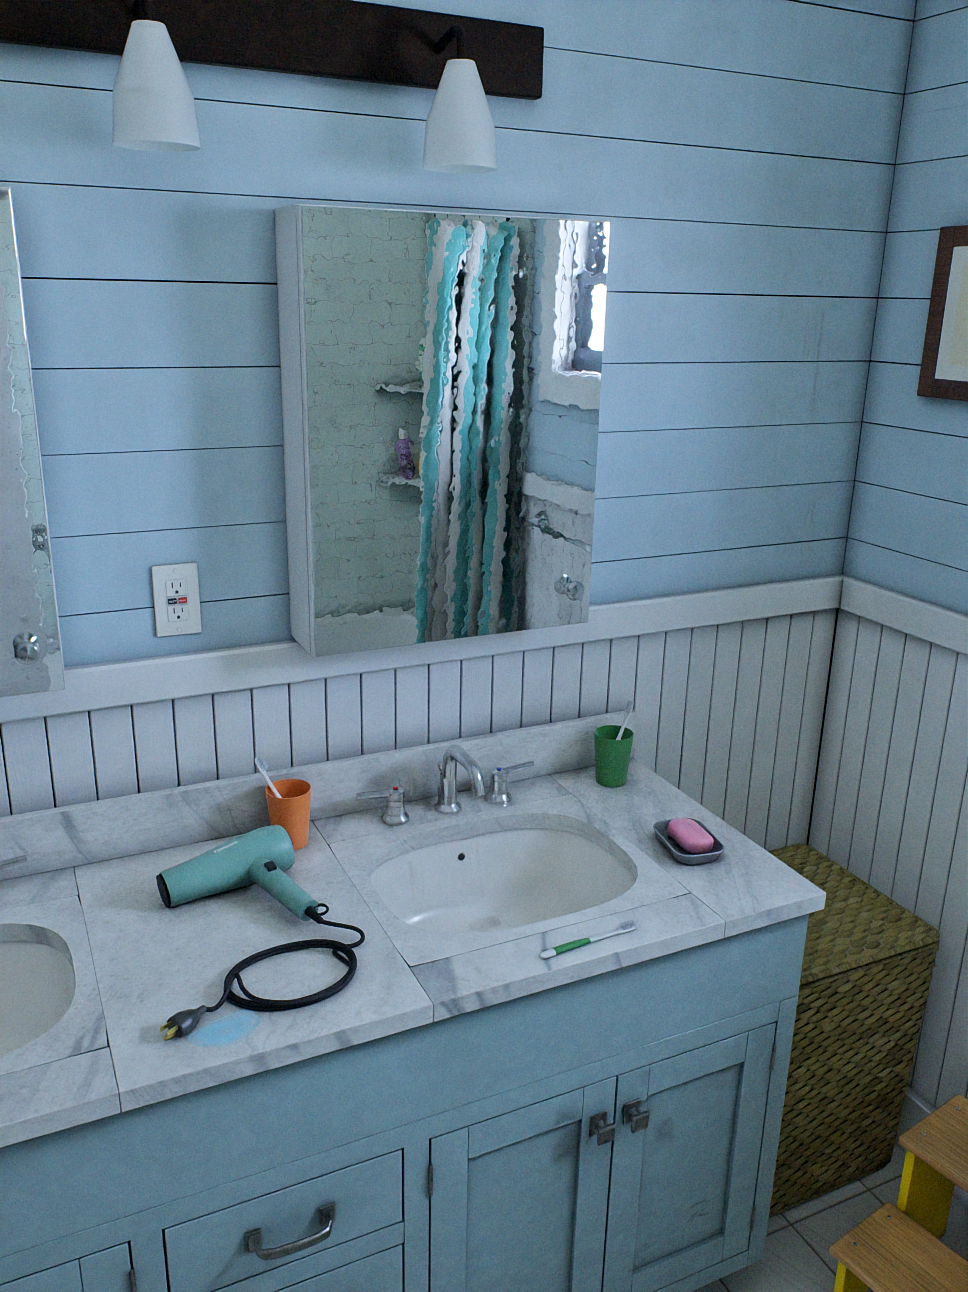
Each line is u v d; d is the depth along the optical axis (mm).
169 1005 1350
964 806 2037
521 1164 1562
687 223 1853
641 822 1847
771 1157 1810
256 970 1424
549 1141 1573
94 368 1519
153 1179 1281
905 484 2077
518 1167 1561
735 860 1728
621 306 1844
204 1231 1337
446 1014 1380
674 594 2078
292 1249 1361
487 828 1857
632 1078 1600
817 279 2008
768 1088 1754
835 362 2085
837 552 2235
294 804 1696
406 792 1895
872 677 2214
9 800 1649
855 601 2206
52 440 1512
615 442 1920
